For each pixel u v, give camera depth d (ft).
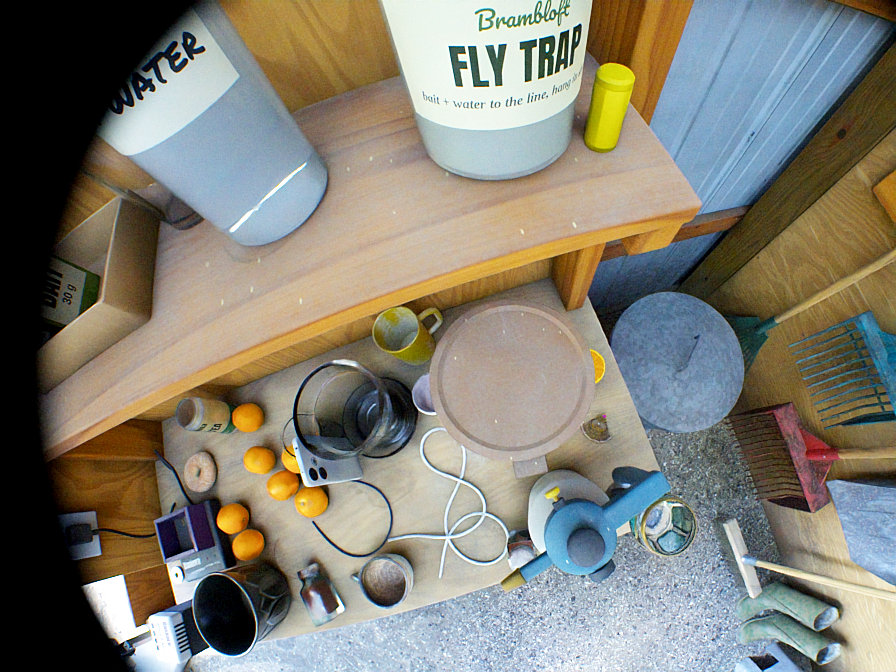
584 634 4.018
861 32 1.272
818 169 2.211
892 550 2.191
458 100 0.412
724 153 2.303
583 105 0.667
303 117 0.637
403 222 0.564
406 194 0.581
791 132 2.206
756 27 1.245
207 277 0.522
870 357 2.182
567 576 4.215
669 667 3.917
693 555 4.344
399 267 0.541
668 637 4.032
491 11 0.291
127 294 0.440
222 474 1.717
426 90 0.408
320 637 3.761
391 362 1.959
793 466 3.387
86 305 0.456
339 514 1.723
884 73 1.381
